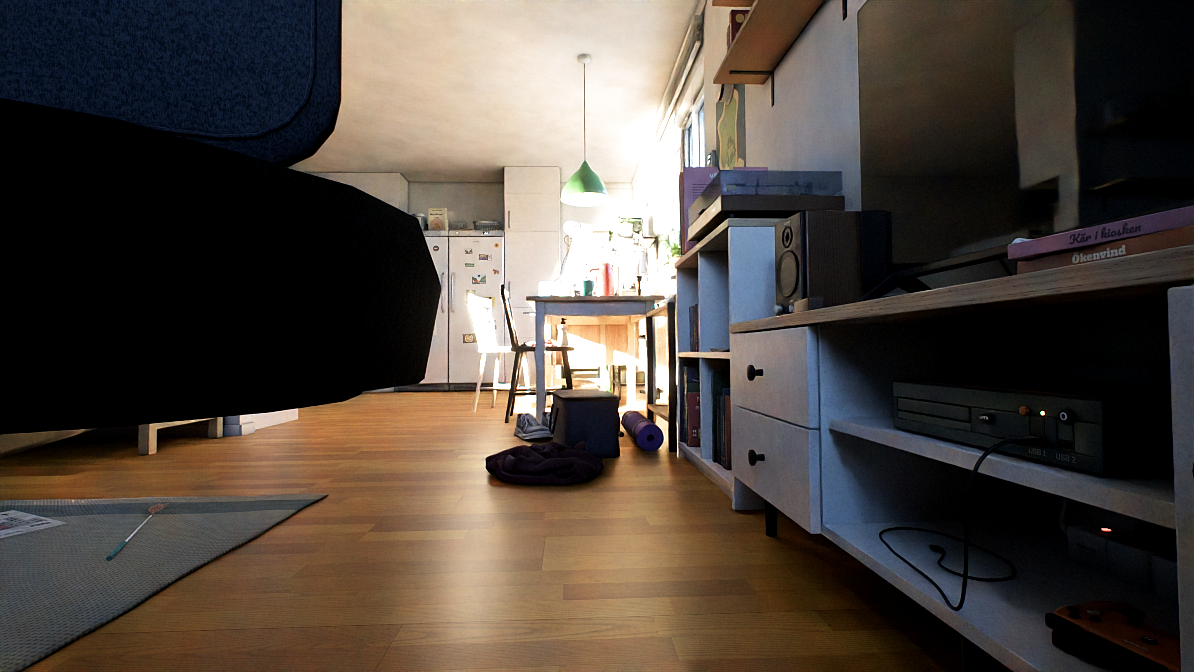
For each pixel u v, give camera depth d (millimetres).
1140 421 465
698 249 1850
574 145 5660
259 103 500
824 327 920
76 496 1693
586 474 1811
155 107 468
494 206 6862
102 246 86
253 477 1935
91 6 448
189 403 96
